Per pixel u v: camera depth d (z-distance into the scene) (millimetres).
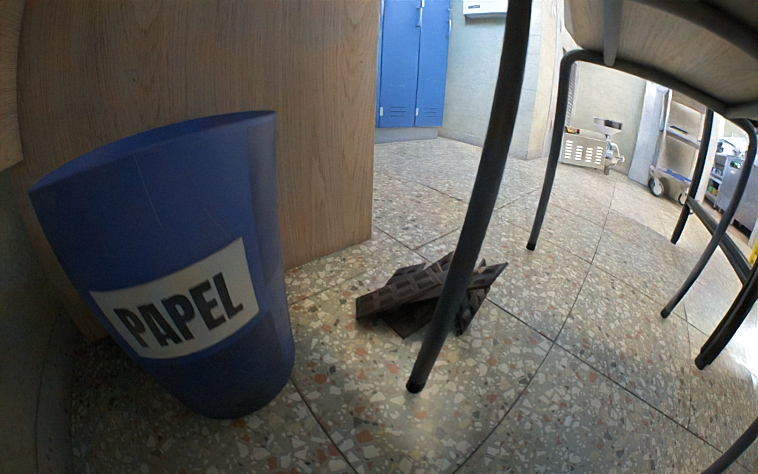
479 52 1459
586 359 294
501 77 161
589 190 1092
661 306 359
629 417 187
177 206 111
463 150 1557
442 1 1291
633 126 1582
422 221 671
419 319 347
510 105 164
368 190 523
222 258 149
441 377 297
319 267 488
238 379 196
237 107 303
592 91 1807
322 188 453
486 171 186
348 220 522
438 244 577
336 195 479
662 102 1172
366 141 470
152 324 122
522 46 146
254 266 182
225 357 176
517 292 439
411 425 241
